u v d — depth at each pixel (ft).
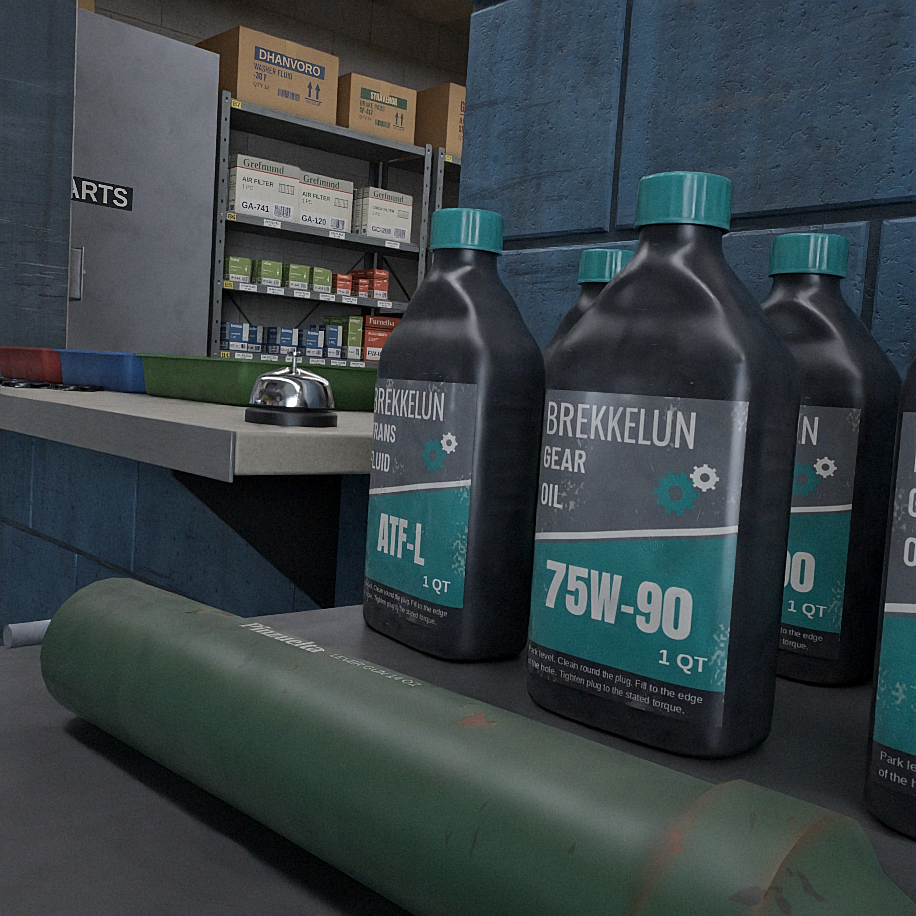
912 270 1.929
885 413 1.702
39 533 5.534
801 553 1.722
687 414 1.313
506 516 1.711
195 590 4.130
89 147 10.698
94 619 1.238
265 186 13.378
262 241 14.812
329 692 0.943
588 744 0.804
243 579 3.837
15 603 5.774
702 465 1.302
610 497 1.392
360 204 14.519
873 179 1.987
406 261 16.517
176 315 11.603
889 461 1.726
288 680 0.983
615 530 1.387
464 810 0.775
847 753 1.401
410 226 14.910
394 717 0.880
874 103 1.988
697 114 2.296
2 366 6.449
